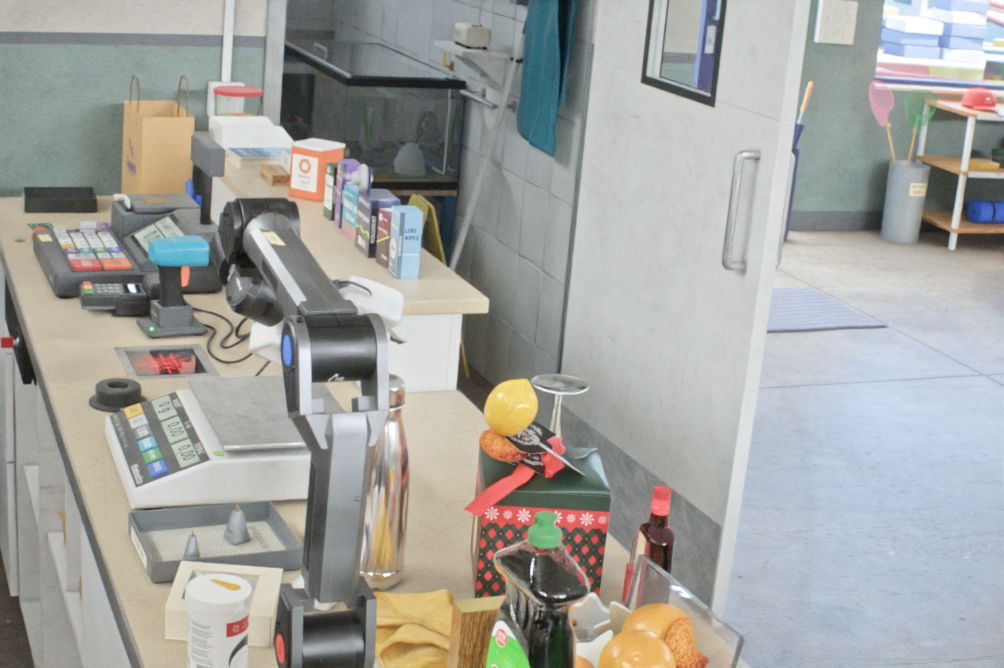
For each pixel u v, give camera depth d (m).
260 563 1.853
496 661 1.485
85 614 2.084
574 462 1.871
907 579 4.177
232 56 3.799
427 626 1.729
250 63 3.822
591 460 1.896
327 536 1.360
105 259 2.933
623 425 4.102
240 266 1.583
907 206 8.257
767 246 3.472
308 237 2.821
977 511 4.694
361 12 6.687
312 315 1.361
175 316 2.705
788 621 3.881
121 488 2.062
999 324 6.872
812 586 4.091
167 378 2.499
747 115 3.503
